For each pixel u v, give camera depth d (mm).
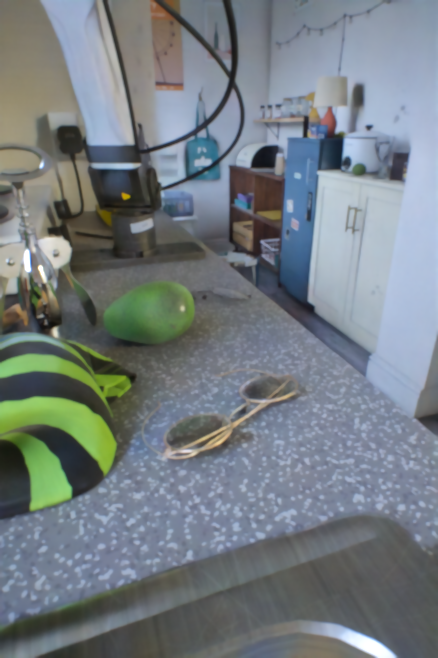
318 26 2753
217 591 182
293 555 196
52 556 200
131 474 247
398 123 2225
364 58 2395
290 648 173
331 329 2501
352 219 2131
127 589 182
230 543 206
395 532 207
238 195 3692
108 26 434
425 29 1983
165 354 375
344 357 2200
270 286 3166
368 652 165
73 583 188
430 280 1568
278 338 403
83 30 413
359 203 2061
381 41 2255
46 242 366
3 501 223
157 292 359
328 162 2364
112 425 258
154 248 622
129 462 255
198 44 3209
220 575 187
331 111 2473
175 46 3161
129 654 161
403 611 175
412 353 1712
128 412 300
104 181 546
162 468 251
